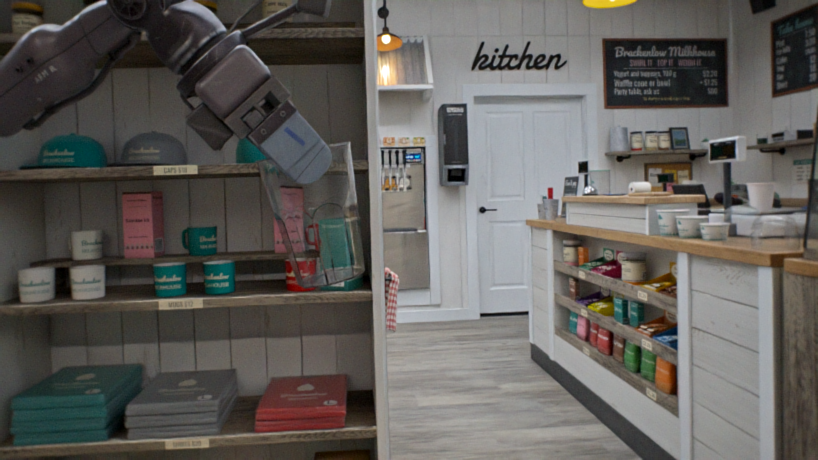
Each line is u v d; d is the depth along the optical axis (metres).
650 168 5.154
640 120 5.151
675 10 5.157
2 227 1.524
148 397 1.533
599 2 3.344
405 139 4.966
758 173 4.907
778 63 4.622
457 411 2.940
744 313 1.712
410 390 3.278
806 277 1.449
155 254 1.667
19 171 1.430
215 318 1.781
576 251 3.221
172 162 1.607
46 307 1.442
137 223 1.651
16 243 1.586
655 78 5.147
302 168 0.452
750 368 1.694
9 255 1.551
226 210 1.776
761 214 1.977
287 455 1.808
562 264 3.211
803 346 1.466
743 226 2.027
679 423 2.079
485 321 4.962
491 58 5.016
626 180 5.153
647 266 2.572
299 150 0.448
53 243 1.738
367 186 1.680
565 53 5.083
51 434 1.468
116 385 1.560
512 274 5.172
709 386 1.894
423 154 5.024
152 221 1.652
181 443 1.474
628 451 2.424
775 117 4.685
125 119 1.746
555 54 5.076
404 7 4.964
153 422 1.484
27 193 1.648
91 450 1.459
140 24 0.443
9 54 0.480
